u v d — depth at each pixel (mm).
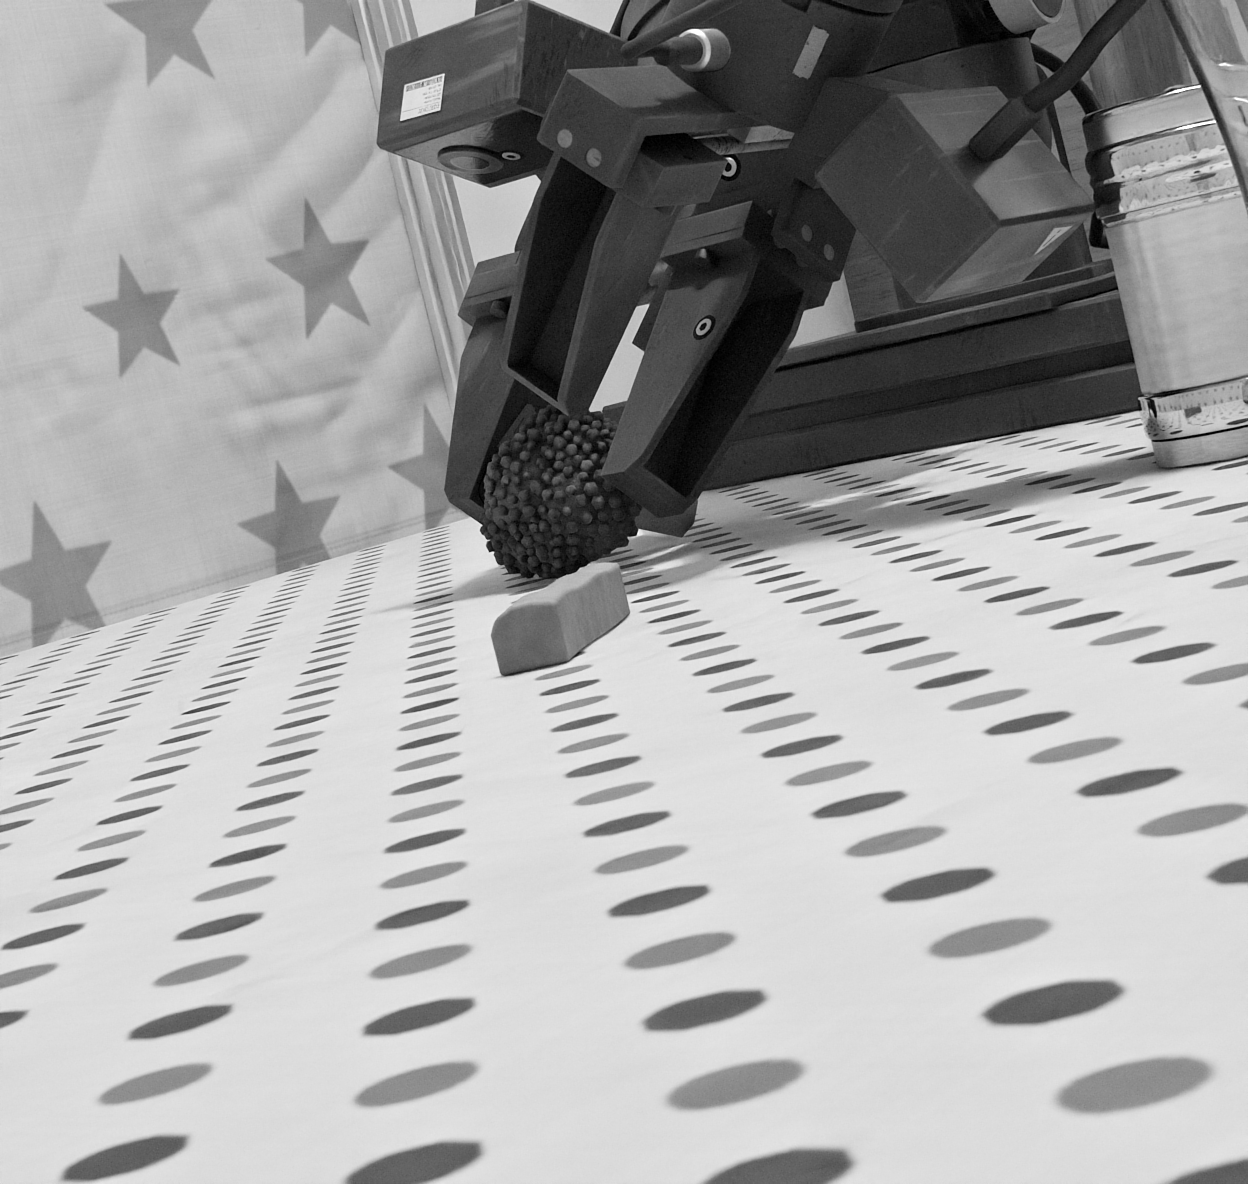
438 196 1296
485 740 513
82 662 971
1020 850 312
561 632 606
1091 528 622
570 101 721
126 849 484
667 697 512
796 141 761
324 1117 269
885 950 281
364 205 1288
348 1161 251
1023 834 320
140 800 548
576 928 328
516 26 799
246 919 387
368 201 1290
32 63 1159
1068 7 1590
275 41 1260
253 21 1251
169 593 1178
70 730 730
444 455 1307
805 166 807
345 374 1267
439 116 819
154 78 1206
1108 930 268
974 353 985
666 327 821
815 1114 231
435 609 834
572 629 616
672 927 316
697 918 318
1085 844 307
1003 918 283
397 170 1301
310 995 327
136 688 810
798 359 1029
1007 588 551
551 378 789
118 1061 316
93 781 600
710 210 826
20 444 1132
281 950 358
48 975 381
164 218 1200
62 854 498
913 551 666
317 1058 294
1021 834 321
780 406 1045
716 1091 245
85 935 406
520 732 513
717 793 397
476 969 319
